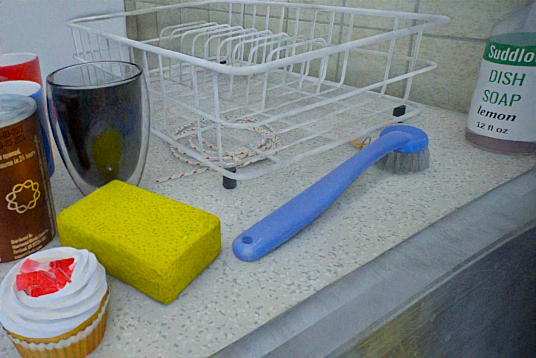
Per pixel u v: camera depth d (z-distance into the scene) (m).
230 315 0.277
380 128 0.470
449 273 0.297
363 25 0.631
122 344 0.263
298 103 0.619
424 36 0.564
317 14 0.693
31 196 0.330
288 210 0.346
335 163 0.451
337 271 0.307
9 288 0.251
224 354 0.247
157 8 0.724
